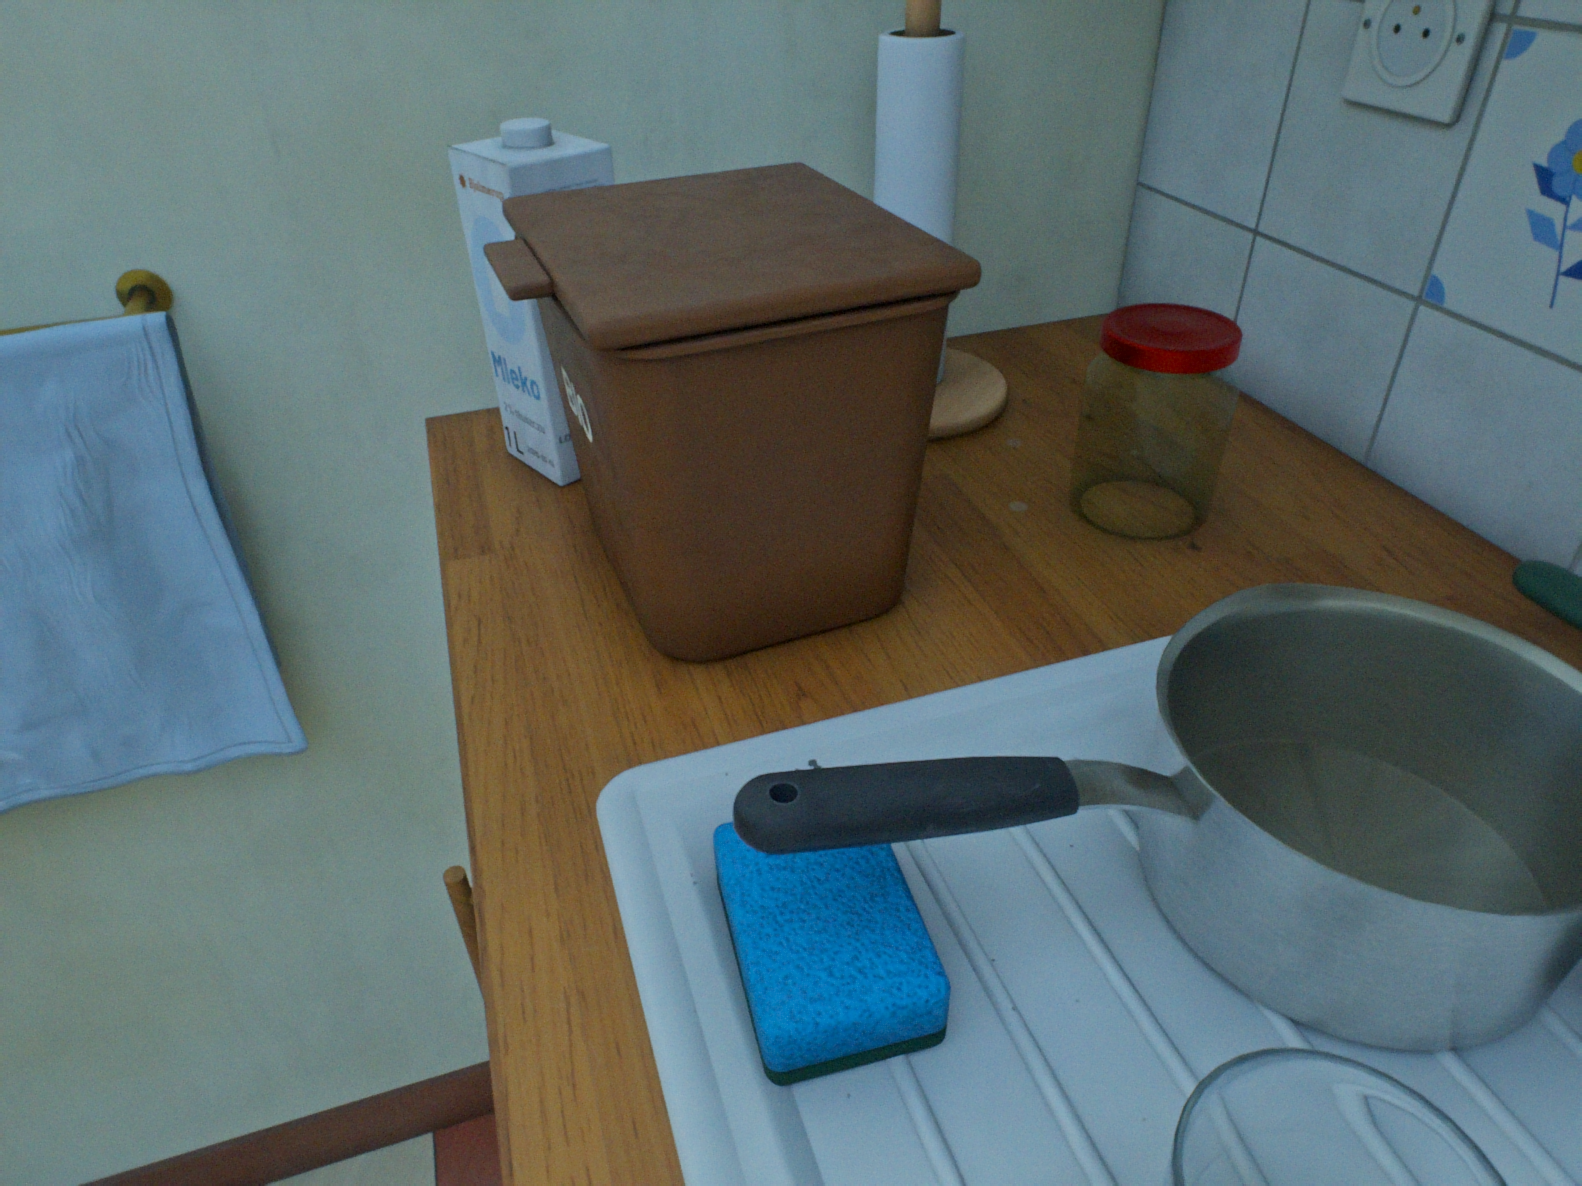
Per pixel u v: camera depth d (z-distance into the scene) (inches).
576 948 15.76
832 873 15.33
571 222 20.20
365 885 40.17
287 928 40.10
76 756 30.02
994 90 31.01
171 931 38.39
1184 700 17.40
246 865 37.83
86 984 38.47
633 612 22.71
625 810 17.80
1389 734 18.10
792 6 27.99
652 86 27.97
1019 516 25.62
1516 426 23.16
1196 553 24.13
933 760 13.95
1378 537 24.52
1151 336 22.74
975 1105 13.83
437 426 30.36
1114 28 31.15
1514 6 21.38
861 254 18.24
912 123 25.86
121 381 25.09
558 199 21.57
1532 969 13.01
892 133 26.22
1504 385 23.23
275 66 25.07
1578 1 20.17
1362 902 12.73
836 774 13.54
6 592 26.84
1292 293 28.60
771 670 21.01
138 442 26.09
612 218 20.36
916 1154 13.33
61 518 26.07
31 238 25.39
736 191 21.79
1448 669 16.99
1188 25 30.32
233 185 26.14
